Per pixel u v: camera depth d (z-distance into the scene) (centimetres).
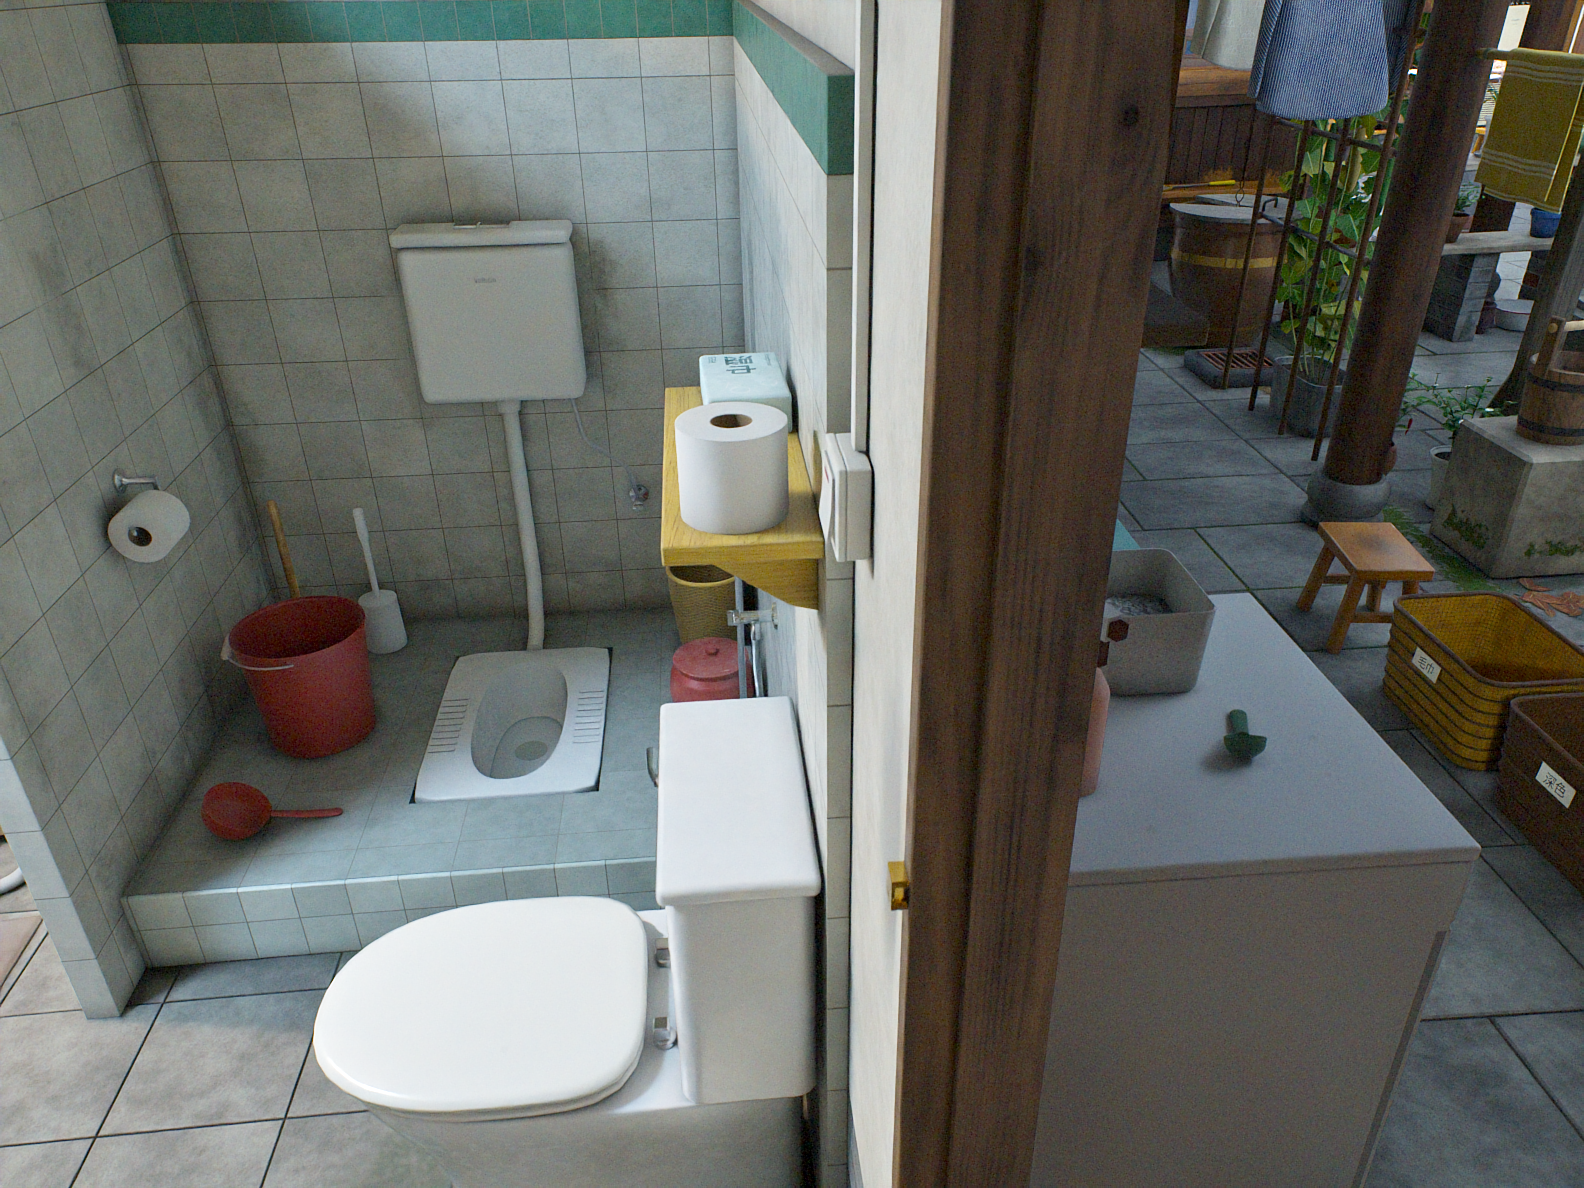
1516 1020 215.6
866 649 108.3
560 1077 152.8
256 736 269.2
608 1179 167.8
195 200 259.5
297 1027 218.6
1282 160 709.6
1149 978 136.8
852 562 113.3
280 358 277.8
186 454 262.0
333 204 262.0
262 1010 222.3
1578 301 397.3
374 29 246.1
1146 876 128.8
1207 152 703.5
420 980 167.2
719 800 148.0
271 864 231.1
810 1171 190.8
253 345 275.8
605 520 305.1
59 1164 195.6
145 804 235.0
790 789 149.6
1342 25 384.9
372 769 257.4
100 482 224.9
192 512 263.2
